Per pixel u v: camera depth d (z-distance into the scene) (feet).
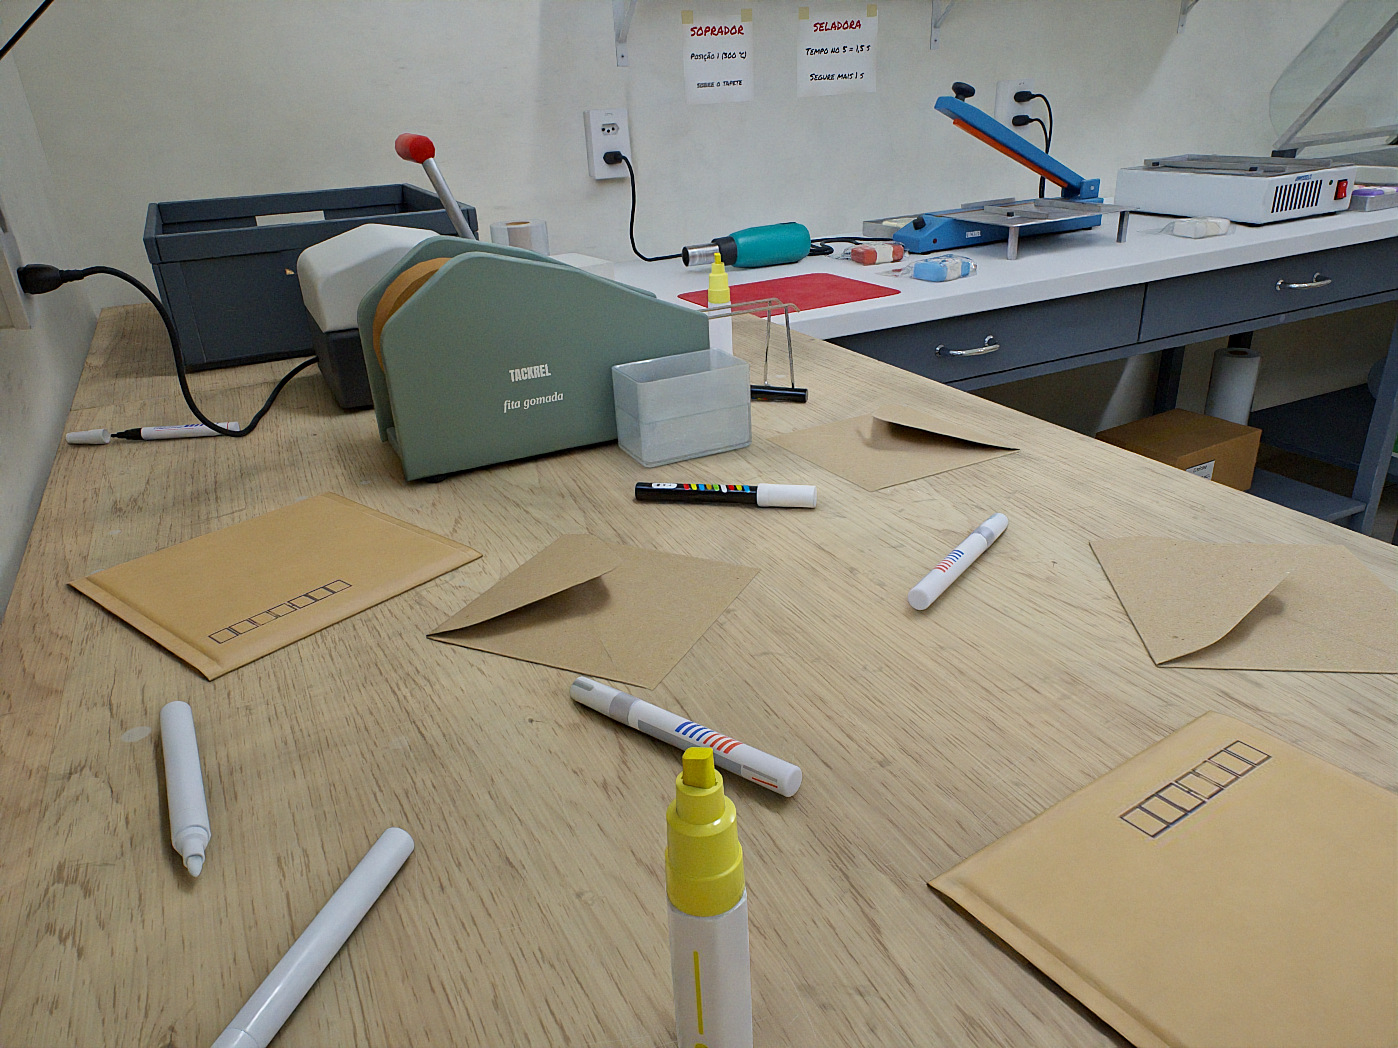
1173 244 6.038
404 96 5.666
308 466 2.935
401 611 2.092
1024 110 7.346
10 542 2.550
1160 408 9.101
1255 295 6.256
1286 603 1.935
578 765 1.592
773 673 1.806
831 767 1.556
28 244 3.916
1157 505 2.390
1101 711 1.656
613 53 6.073
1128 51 7.723
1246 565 1.944
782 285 5.529
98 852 1.470
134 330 4.776
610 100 6.162
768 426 3.064
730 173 6.668
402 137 2.963
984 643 1.865
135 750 1.694
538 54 5.892
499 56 5.805
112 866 1.442
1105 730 1.610
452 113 5.803
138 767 1.650
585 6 5.912
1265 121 8.599
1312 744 1.557
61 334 4.131
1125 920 1.229
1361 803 1.401
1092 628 1.895
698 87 6.367
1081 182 6.580
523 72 5.891
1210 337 6.237
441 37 5.643
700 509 2.504
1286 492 7.877
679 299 5.349
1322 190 6.477
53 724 1.779
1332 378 10.272
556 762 1.602
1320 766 1.488
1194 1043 1.080
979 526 2.226
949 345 5.356
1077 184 6.589
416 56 5.622
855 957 1.226
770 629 1.949
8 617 2.158
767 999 1.177
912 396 3.265
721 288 3.579
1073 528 2.297
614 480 2.715
